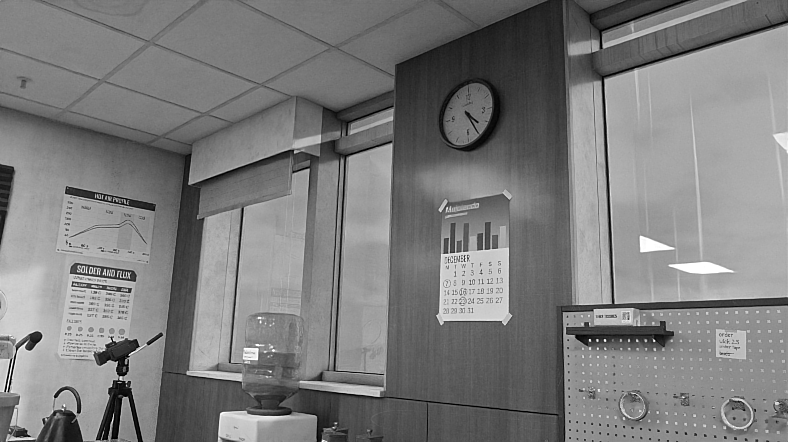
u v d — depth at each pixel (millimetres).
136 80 3123
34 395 3463
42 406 3486
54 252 3641
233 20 2518
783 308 1524
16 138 3566
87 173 3841
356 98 3267
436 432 2311
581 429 1850
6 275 3440
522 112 2290
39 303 3546
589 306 1897
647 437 1707
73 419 2341
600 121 2317
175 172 4279
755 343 1556
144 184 4104
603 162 2289
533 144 2229
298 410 2927
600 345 1855
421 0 2332
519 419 2069
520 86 2318
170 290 4143
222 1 2380
